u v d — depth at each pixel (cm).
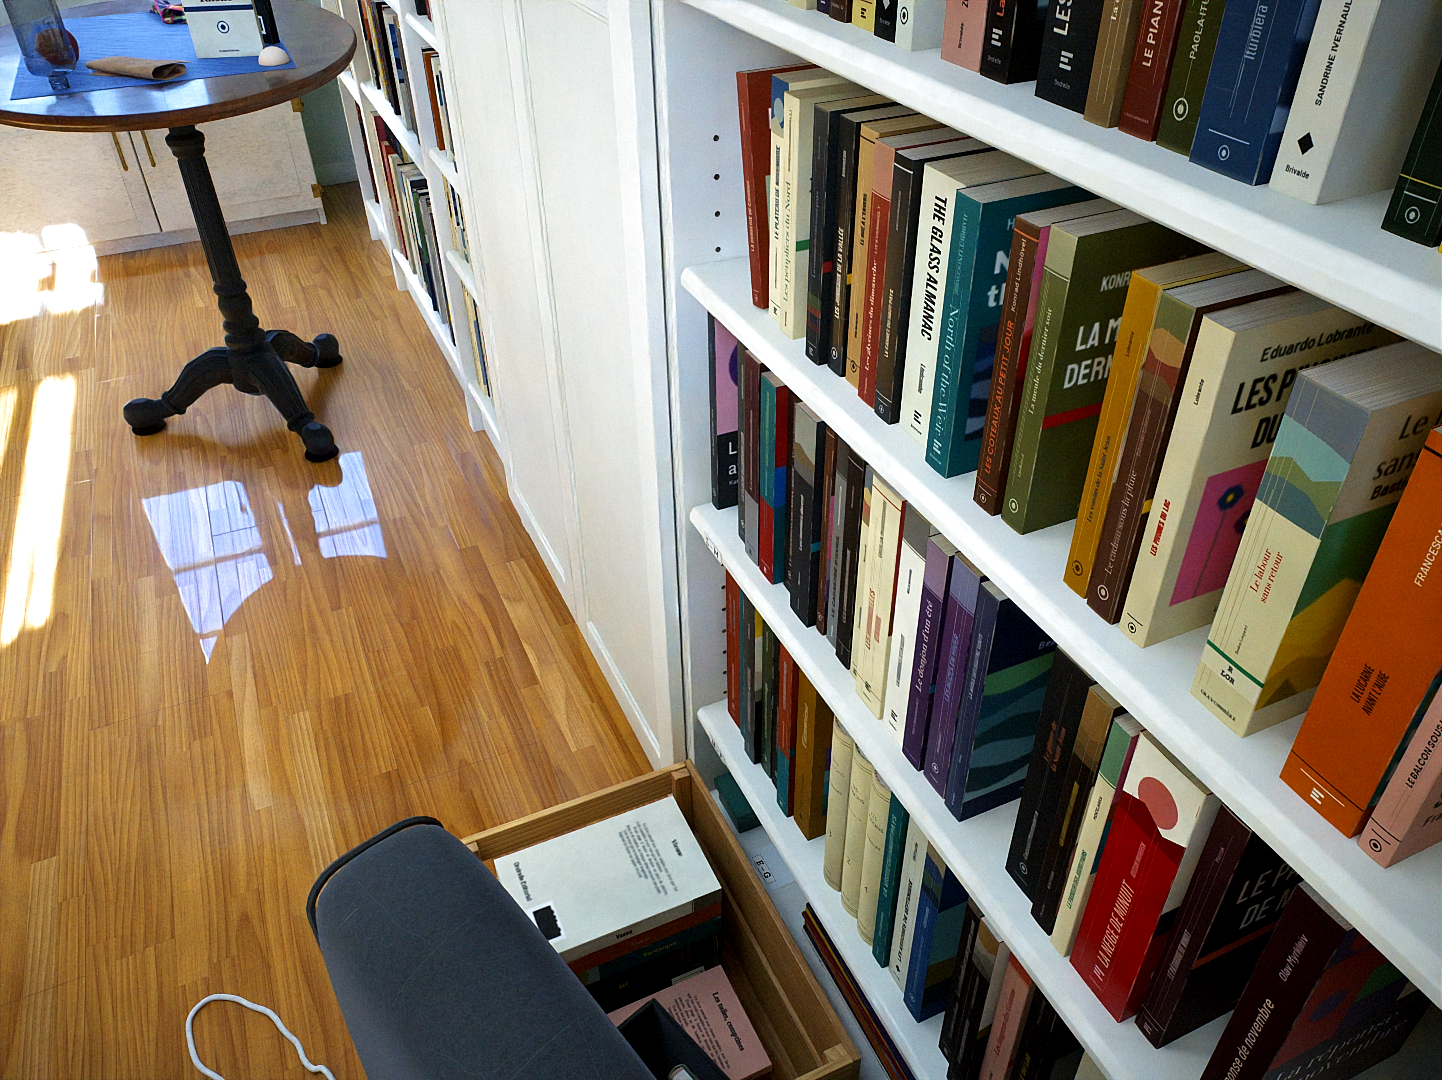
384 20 217.1
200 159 205.2
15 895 140.7
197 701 168.5
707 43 85.5
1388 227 38.6
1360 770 44.5
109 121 157.5
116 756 159.6
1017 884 74.2
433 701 167.8
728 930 130.2
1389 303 35.7
